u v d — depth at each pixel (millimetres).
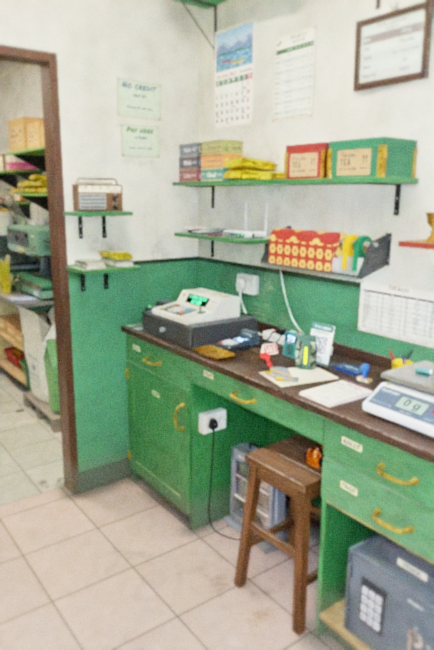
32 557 2343
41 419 3776
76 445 2794
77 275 2637
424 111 1857
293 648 1884
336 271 2253
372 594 1714
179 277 2985
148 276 2870
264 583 2198
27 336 3845
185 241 2966
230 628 1968
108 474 2946
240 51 2540
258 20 2429
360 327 2183
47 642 1900
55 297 2670
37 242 3982
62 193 2516
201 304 2519
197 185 2645
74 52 2439
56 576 2228
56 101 2426
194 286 3055
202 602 2093
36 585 2176
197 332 2336
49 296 4042
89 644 1893
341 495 1728
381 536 1842
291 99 2325
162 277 2921
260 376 2007
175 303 2633
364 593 1740
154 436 2696
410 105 1896
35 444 3399
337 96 2138
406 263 1986
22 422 3724
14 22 2274
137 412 2811
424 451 1437
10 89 5119
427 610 1566
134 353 2738
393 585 1653
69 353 2680
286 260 2284
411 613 1612
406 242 1755
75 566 2289
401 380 1652
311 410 1753
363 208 2106
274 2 2340
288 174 2123
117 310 2799
